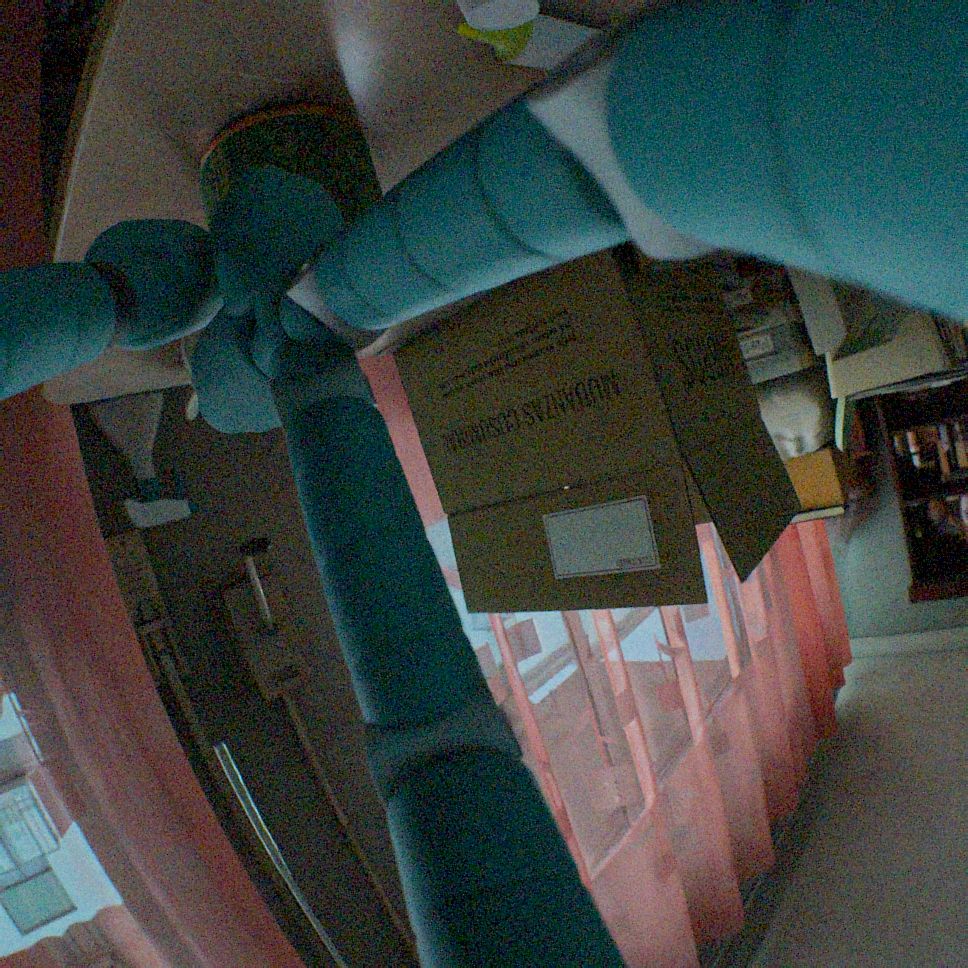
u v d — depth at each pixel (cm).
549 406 56.7
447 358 64.7
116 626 50.4
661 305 51.5
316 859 74.7
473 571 69.3
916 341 77.0
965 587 203.3
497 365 59.9
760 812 140.8
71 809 44.0
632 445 51.2
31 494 48.8
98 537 50.1
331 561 6.2
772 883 149.1
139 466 64.3
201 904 51.0
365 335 7.2
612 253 47.5
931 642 238.2
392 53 18.7
